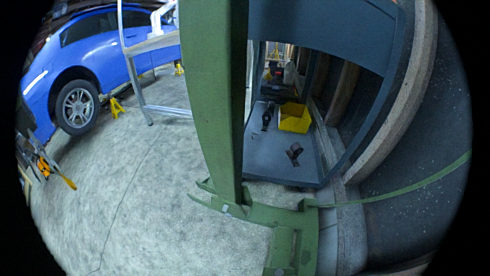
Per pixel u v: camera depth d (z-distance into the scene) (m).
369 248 0.162
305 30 0.194
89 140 0.816
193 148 0.886
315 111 0.892
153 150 0.840
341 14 0.143
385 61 0.156
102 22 0.569
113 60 0.885
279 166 0.631
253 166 0.630
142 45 0.543
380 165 0.281
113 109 1.110
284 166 0.631
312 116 0.946
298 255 0.290
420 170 0.102
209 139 0.184
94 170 0.575
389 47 0.130
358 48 0.174
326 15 0.158
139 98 0.863
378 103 0.222
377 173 0.287
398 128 0.193
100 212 0.364
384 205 0.201
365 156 0.308
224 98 0.133
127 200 0.504
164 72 2.791
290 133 0.833
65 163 0.463
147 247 0.338
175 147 0.882
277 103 1.140
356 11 0.122
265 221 0.393
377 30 0.123
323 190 0.544
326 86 0.883
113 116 1.201
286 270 0.235
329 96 0.824
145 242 0.355
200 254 0.380
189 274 0.288
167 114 0.886
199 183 0.507
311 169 0.611
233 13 0.083
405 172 0.159
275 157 0.677
